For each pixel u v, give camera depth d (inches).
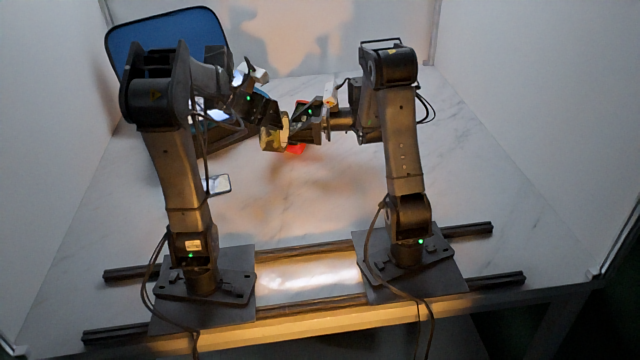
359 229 37.64
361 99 35.47
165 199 27.38
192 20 52.15
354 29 59.38
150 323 29.94
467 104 53.63
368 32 59.91
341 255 35.39
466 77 53.02
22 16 36.03
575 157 34.72
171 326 29.67
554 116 36.79
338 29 59.09
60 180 39.01
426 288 31.20
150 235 38.22
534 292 32.29
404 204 29.98
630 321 67.81
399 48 31.56
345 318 31.17
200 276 29.83
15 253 31.62
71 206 40.42
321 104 43.59
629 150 29.18
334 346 56.97
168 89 23.07
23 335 30.82
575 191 35.20
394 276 31.69
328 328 32.40
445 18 57.31
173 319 30.11
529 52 39.32
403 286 31.43
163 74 27.28
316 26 58.43
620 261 31.21
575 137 34.44
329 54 61.17
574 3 32.80
